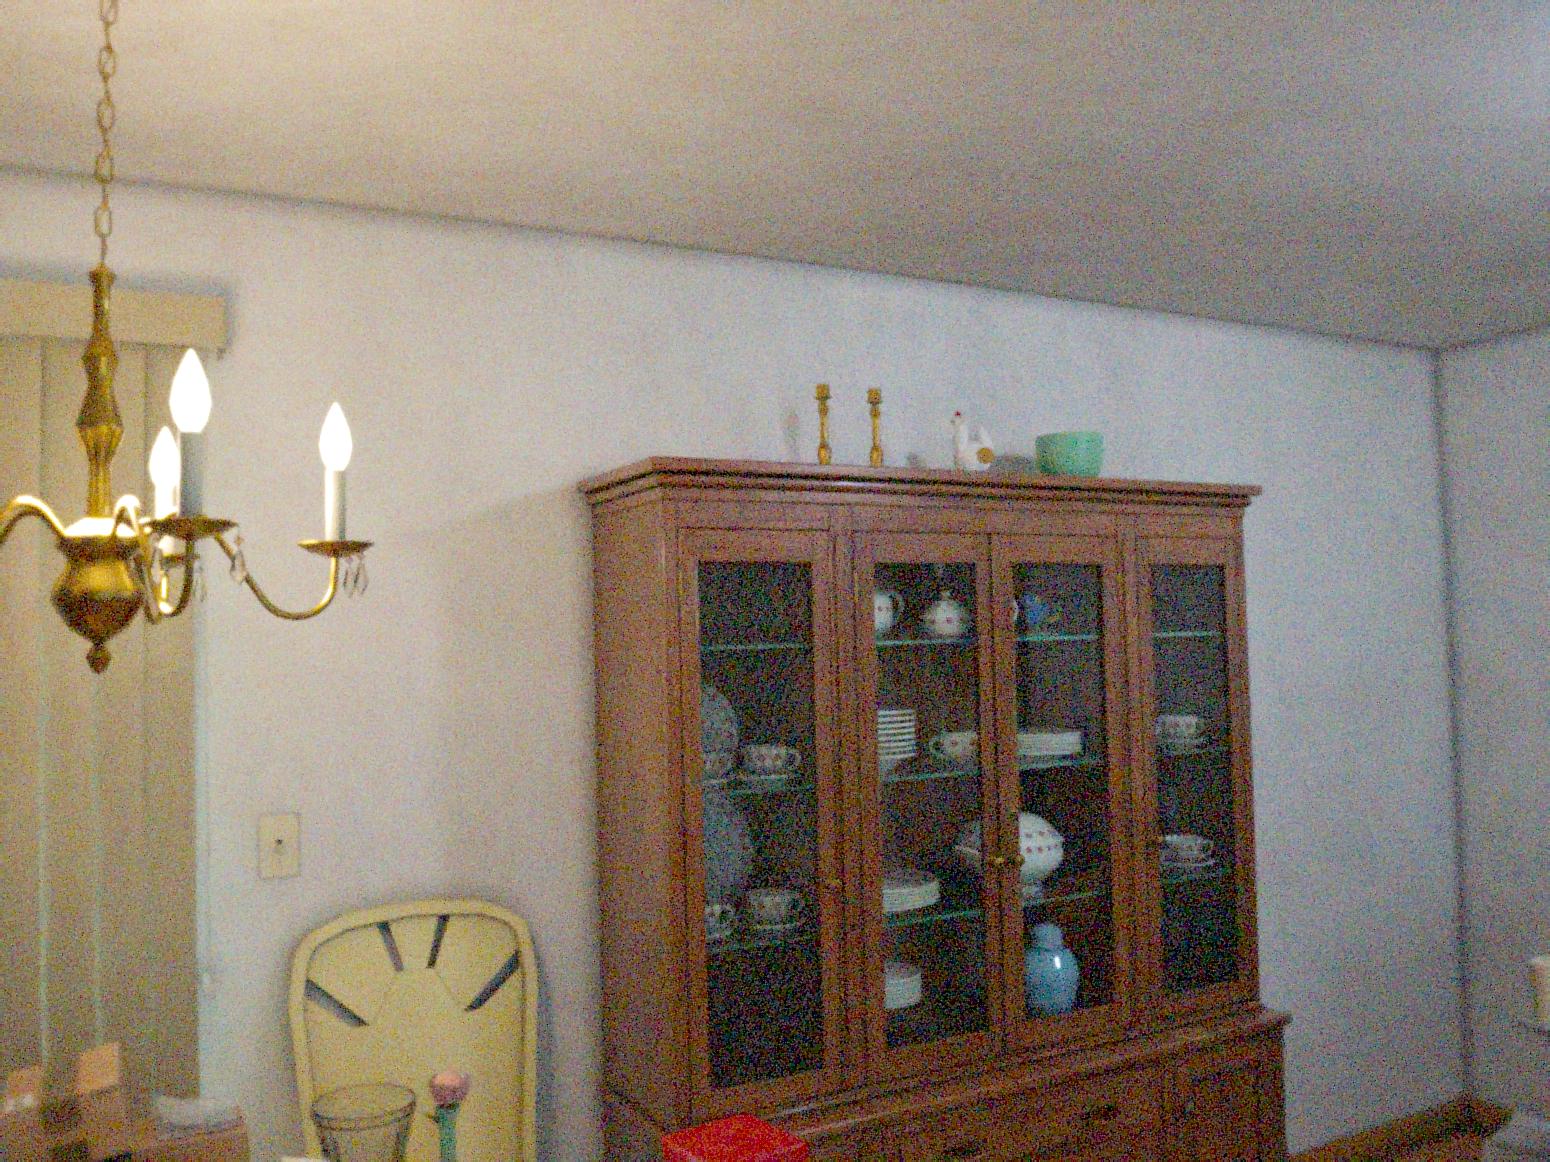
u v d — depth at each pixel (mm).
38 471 2128
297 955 2334
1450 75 1993
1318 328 3731
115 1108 1709
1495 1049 3861
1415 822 3890
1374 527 3874
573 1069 2612
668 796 2337
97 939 2136
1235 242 2874
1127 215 2673
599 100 2040
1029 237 2814
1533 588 3776
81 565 1369
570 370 2697
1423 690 3942
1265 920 3562
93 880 2141
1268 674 3620
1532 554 3780
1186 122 2178
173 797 2198
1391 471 3927
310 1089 2303
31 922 2083
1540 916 3745
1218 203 2604
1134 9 1771
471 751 2554
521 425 2640
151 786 2189
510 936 2535
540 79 1956
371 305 2511
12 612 2099
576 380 2702
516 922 2530
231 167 2270
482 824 2555
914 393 3103
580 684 2668
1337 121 2179
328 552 1498
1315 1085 3625
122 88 1927
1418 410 4008
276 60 1858
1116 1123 2692
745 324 2898
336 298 2480
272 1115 2338
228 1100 2305
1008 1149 2558
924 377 3119
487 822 2560
